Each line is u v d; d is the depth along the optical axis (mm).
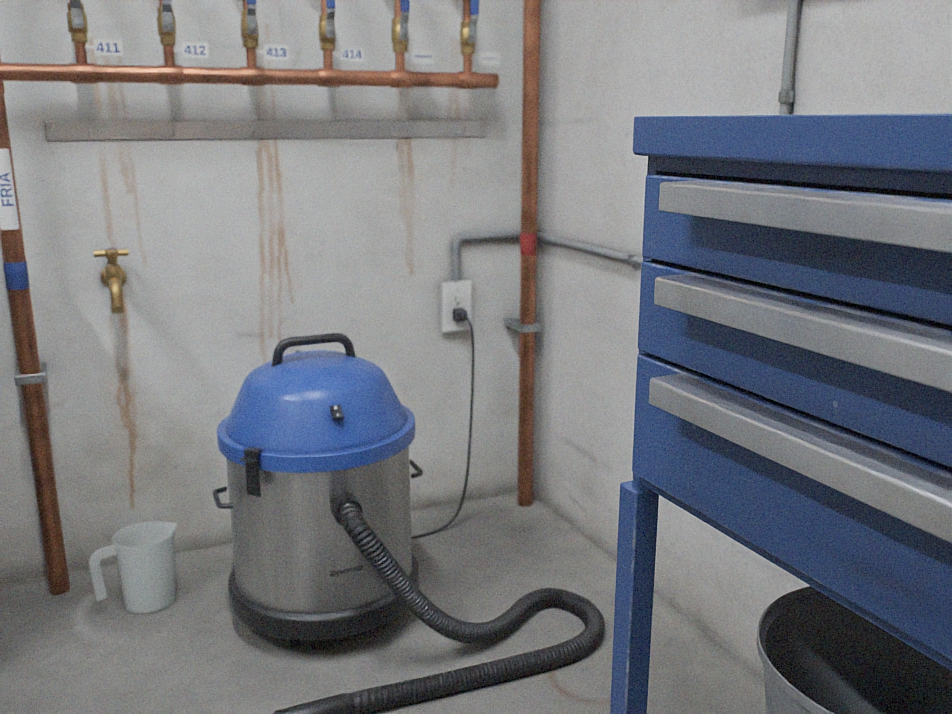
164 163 1750
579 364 1965
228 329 1877
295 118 1829
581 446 1996
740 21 1382
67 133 1666
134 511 1890
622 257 1724
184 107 1740
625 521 903
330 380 1503
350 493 1493
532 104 1935
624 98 1696
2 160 1559
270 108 1805
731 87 1417
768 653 947
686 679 1507
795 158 642
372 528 1534
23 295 1625
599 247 1808
